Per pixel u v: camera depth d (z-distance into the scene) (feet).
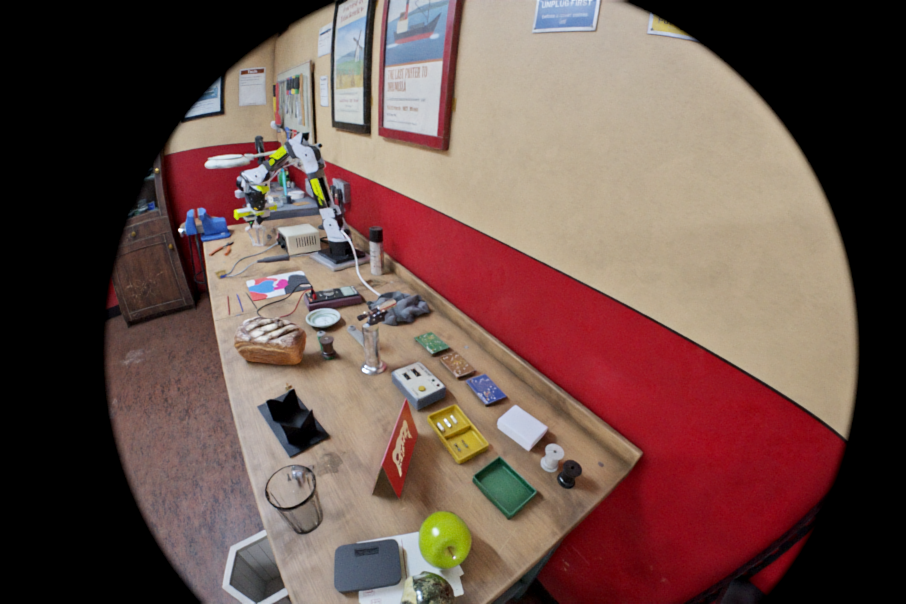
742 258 1.406
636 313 1.921
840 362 1.167
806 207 1.126
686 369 1.776
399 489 1.848
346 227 4.253
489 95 2.251
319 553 1.527
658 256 1.721
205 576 3.354
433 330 3.281
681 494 2.000
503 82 2.120
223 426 5.232
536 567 3.193
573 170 1.952
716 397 1.681
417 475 1.974
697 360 1.714
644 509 2.269
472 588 1.505
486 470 2.051
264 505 1.668
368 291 3.762
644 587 2.458
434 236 3.356
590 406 2.407
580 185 1.949
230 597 3.257
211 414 5.380
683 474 1.955
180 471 4.411
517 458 2.171
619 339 2.062
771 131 1.122
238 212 3.914
